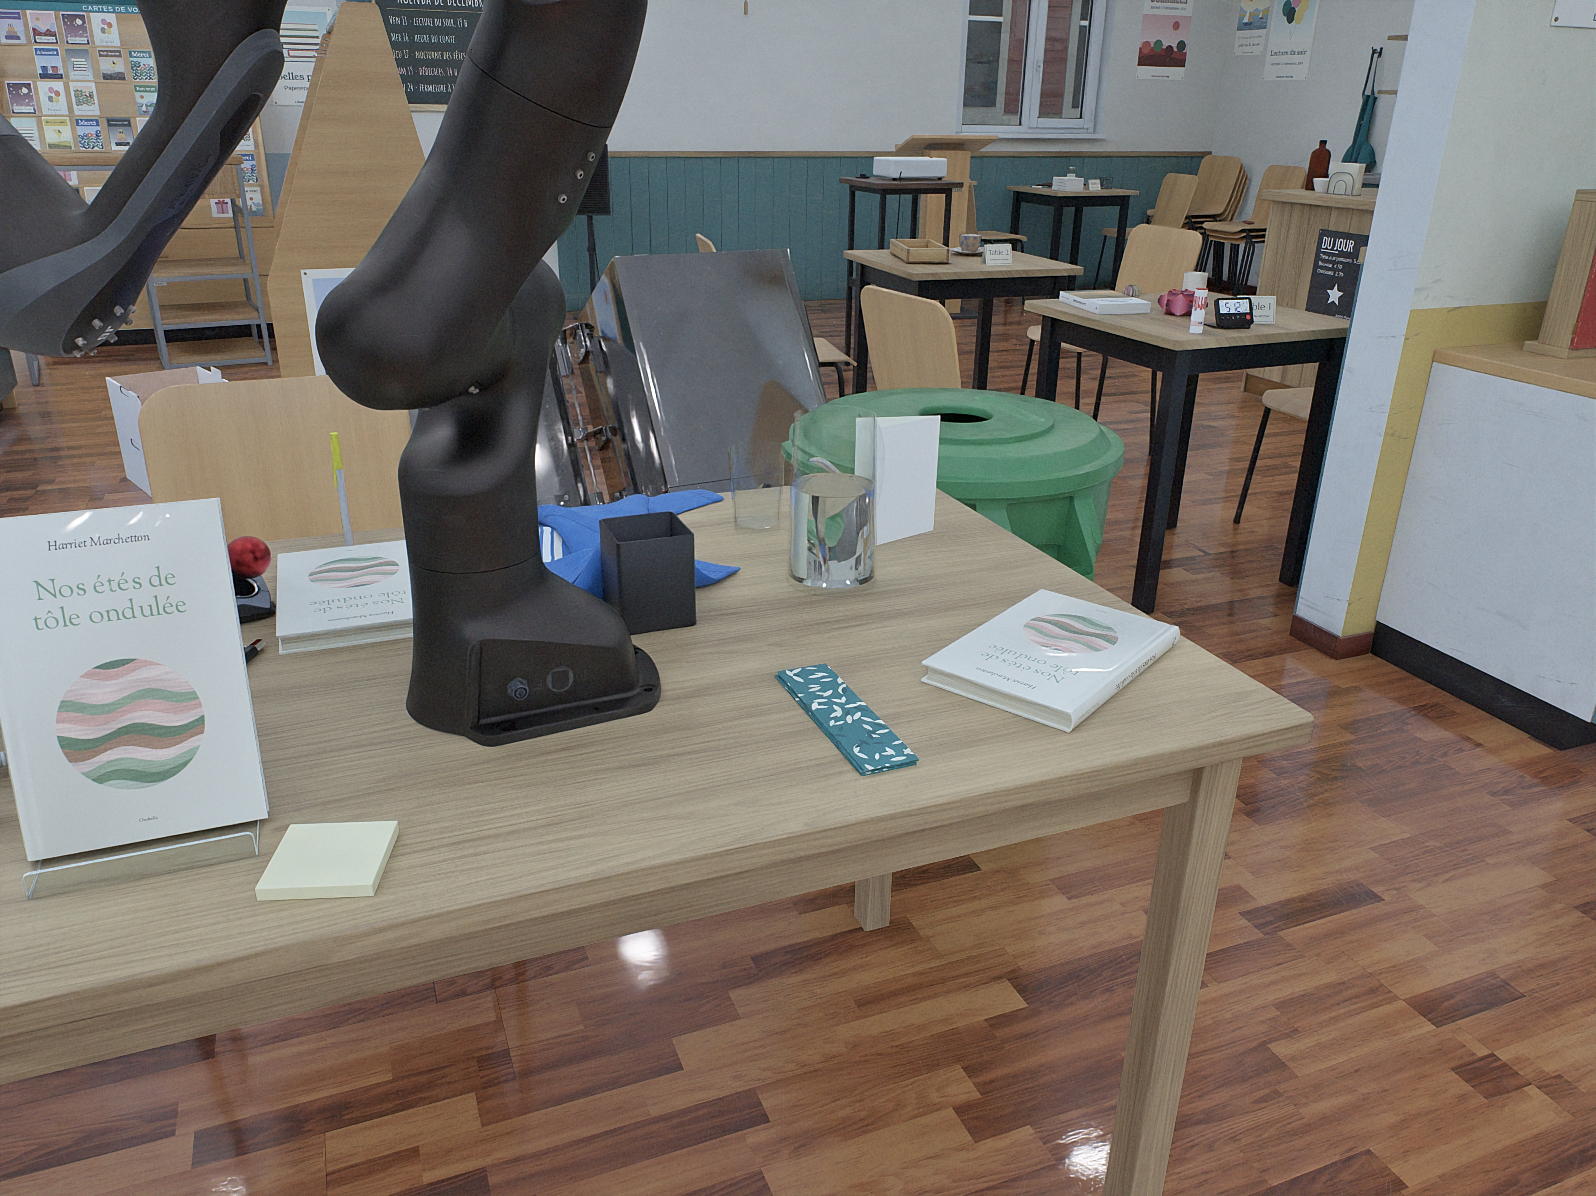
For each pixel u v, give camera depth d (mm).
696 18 7162
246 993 805
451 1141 1520
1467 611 2659
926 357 2840
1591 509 2364
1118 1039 1704
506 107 798
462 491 928
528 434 963
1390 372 2647
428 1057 1652
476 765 947
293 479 1902
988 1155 1512
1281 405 3543
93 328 739
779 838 863
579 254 7399
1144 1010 1207
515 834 859
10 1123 1536
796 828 872
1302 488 3234
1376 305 2658
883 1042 1691
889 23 7612
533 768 944
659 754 968
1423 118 2486
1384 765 2431
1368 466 2738
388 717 1019
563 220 866
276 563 1350
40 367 5761
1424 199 2509
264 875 793
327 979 824
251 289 6364
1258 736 1020
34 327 715
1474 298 2637
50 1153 1494
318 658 1124
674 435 3037
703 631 1194
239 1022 811
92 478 4113
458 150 818
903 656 1146
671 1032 1704
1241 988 1806
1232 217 8591
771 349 3208
